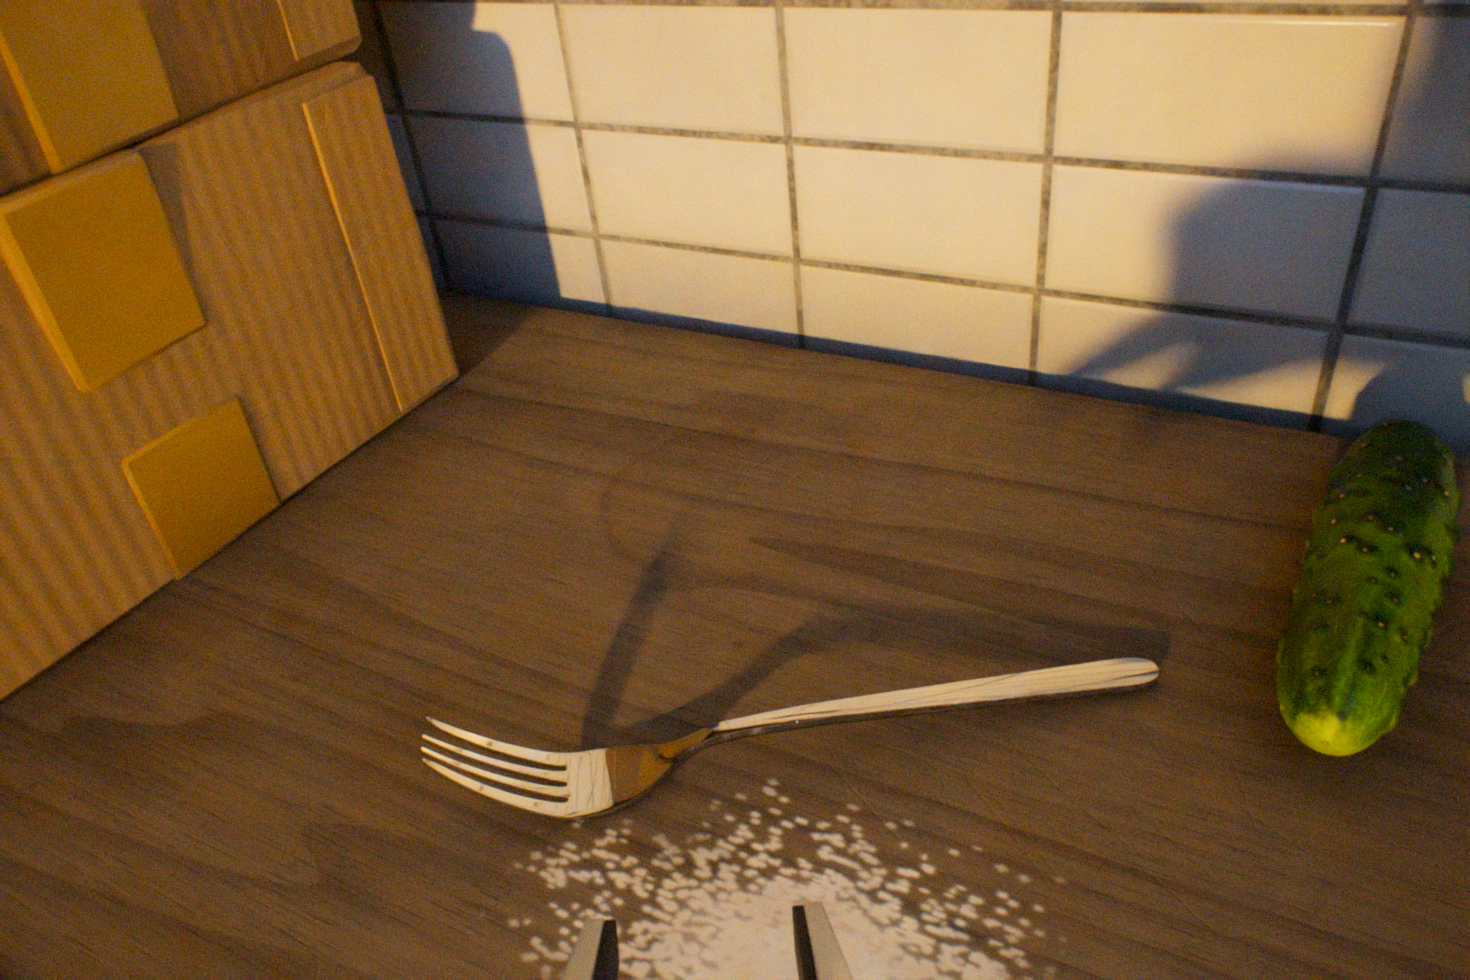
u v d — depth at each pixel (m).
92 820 0.288
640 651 0.320
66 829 0.287
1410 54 0.319
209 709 0.318
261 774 0.296
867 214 0.430
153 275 0.337
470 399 0.451
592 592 0.344
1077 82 0.366
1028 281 0.414
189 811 0.288
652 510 0.376
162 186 0.336
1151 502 0.353
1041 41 0.365
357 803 0.284
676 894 0.253
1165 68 0.352
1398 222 0.344
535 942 0.246
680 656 0.316
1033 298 0.416
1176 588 0.319
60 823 0.289
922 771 0.275
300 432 0.398
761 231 0.458
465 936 0.250
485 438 0.425
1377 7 0.317
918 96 0.395
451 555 0.366
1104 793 0.264
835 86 0.408
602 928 0.181
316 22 0.382
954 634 0.313
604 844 0.266
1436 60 0.317
